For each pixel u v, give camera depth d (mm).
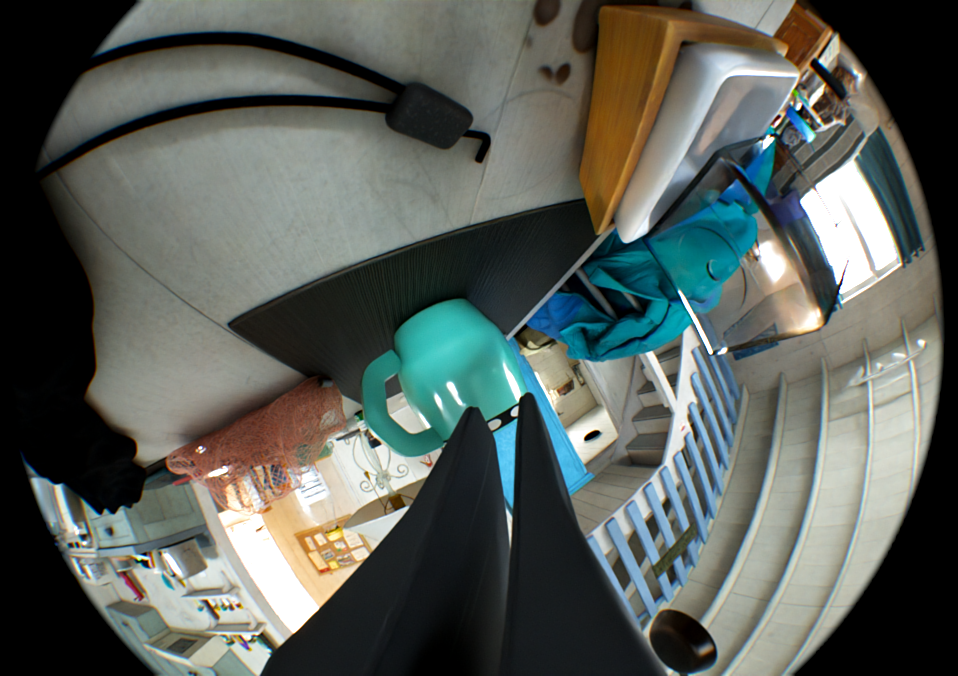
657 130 66
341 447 1184
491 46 55
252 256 83
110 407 69
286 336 142
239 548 2779
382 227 113
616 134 80
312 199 80
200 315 87
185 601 513
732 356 2805
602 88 73
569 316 483
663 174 75
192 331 90
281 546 1740
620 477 2182
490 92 73
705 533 1643
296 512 1907
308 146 61
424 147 85
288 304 118
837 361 1300
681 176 121
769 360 2264
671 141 62
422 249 141
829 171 747
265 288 102
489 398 186
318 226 92
